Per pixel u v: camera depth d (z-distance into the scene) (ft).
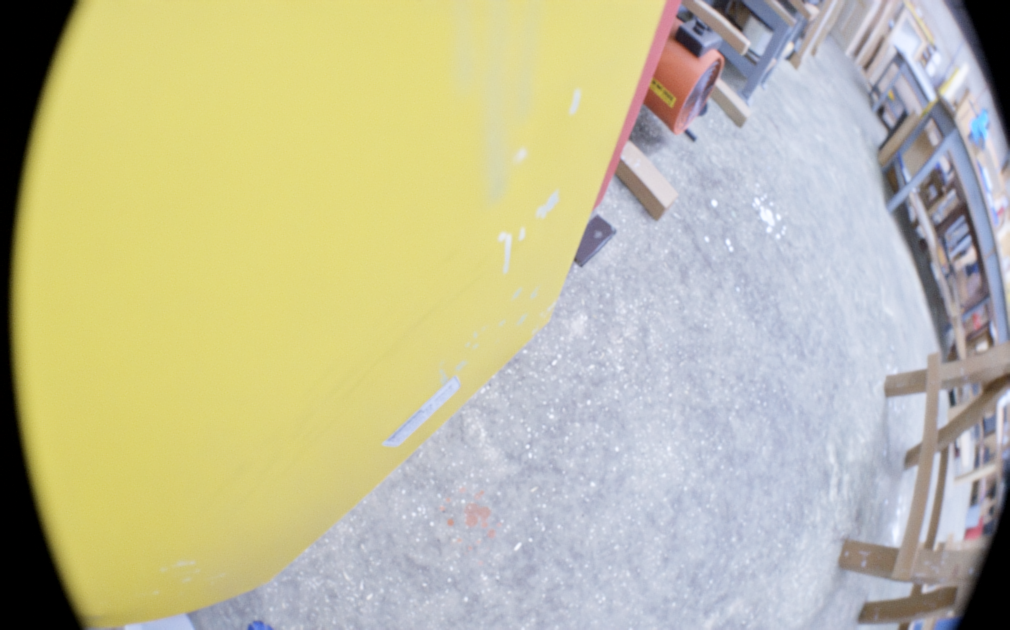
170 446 0.204
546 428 1.760
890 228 2.998
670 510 1.642
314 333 0.344
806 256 2.352
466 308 0.669
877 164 3.706
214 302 0.195
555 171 0.537
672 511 1.640
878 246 2.712
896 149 3.154
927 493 0.733
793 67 3.953
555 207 0.649
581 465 1.708
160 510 0.212
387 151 0.263
